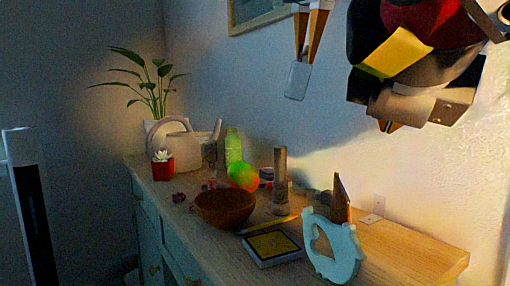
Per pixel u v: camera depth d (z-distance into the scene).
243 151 1.007
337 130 0.631
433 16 0.172
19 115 1.318
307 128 0.712
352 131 0.596
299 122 0.735
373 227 0.505
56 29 1.344
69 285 1.529
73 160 1.463
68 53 1.383
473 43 0.192
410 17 0.184
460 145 0.430
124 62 1.522
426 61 0.211
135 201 0.947
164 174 0.797
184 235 0.503
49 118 1.381
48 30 1.328
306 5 0.491
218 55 1.079
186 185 0.764
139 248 1.193
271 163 0.867
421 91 0.254
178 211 0.592
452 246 0.439
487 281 0.423
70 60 1.392
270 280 0.374
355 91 0.306
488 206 0.410
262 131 0.887
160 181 0.806
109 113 1.520
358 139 0.586
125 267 1.539
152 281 1.017
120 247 1.658
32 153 1.133
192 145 0.887
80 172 1.488
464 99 0.249
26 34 1.288
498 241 0.405
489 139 0.399
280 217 0.556
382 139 0.540
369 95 0.301
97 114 1.490
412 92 0.258
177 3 1.383
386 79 0.260
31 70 1.317
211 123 1.215
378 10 0.226
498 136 0.390
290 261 0.414
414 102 0.264
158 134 1.022
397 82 0.248
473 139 0.415
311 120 0.696
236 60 0.969
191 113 1.409
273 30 0.778
